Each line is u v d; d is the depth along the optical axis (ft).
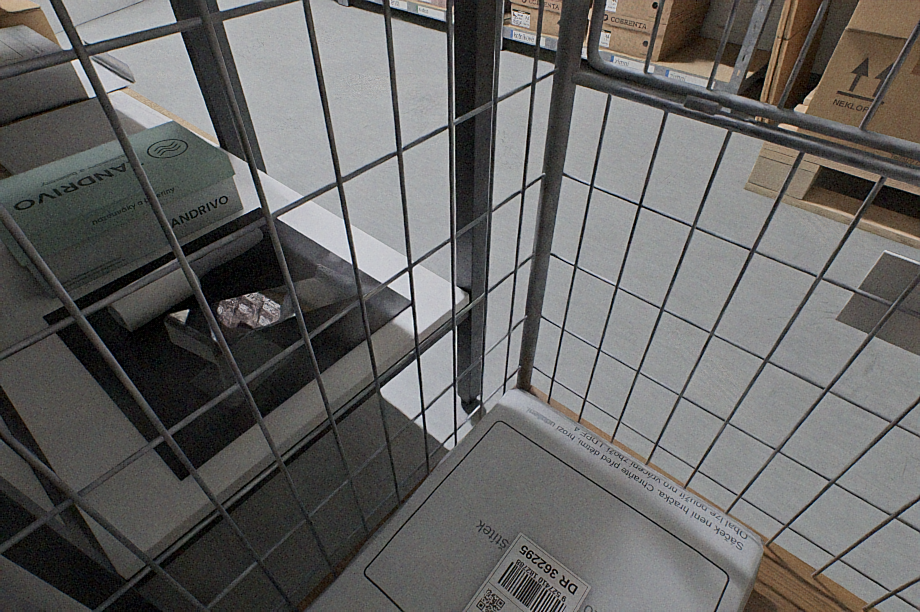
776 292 3.691
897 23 3.448
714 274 3.835
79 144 3.916
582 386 3.119
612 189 4.670
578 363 3.245
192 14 2.843
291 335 2.184
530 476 1.749
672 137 5.367
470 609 1.452
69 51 0.619
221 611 2.271
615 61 6.230
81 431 1.872
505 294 3.699
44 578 1.331
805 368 3.203
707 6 6.295
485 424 1.924
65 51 0.617
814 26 1.047
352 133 5.487
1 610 0.862
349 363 2.087
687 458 2.776
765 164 4.429
